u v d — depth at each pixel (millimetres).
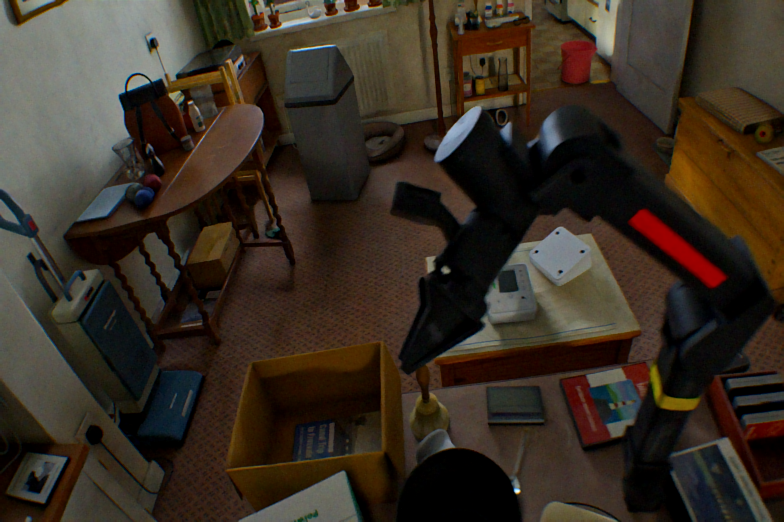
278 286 2405
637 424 599
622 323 951
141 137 1945
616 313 974
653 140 2877
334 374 869
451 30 3053
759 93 2112
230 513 1526
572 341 943
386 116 3638
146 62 2391
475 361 999
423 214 409
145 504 1532
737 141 1815
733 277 395
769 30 1949
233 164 1830
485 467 629
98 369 1564
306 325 2154
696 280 407
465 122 407
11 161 1453
